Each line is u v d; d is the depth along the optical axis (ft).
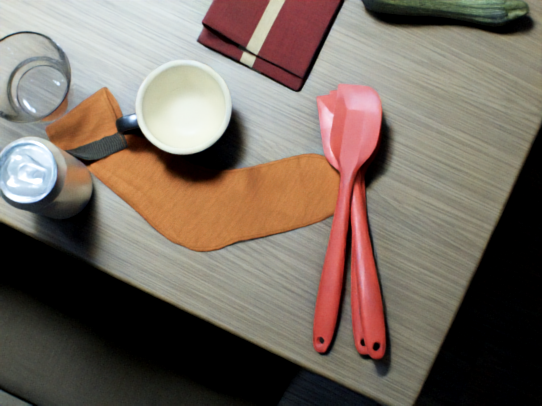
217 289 3.377
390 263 3.381
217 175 3.397
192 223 3.386
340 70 3.431
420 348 3.360
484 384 5.782
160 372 4.241
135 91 3.428
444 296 3.372
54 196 2.922
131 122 3.243
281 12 3.416
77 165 3.163
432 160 3.407
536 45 3.435
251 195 3.364
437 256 3.383
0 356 4.249
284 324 3.368
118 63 3.436
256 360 4.244
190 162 3.398
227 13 3.356
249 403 4.230
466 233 3.388
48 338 4.254
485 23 3.383
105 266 3.384
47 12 3.451
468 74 3.428
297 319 3.369
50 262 4.278
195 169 3.398
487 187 3.399
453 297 3.372
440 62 3.432
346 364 3.357
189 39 3.441
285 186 3.395
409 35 3.439
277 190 3.394
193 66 3.231
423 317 3.367
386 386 3.351
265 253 3.386
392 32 3.440
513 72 3.428
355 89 3.303
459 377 5.785
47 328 4.257
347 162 3.300
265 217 3.382
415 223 3.391
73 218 3.397
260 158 3.410
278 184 3.395
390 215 3.393
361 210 3.318
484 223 3.390
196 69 3.263
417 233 3.389
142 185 3.397
